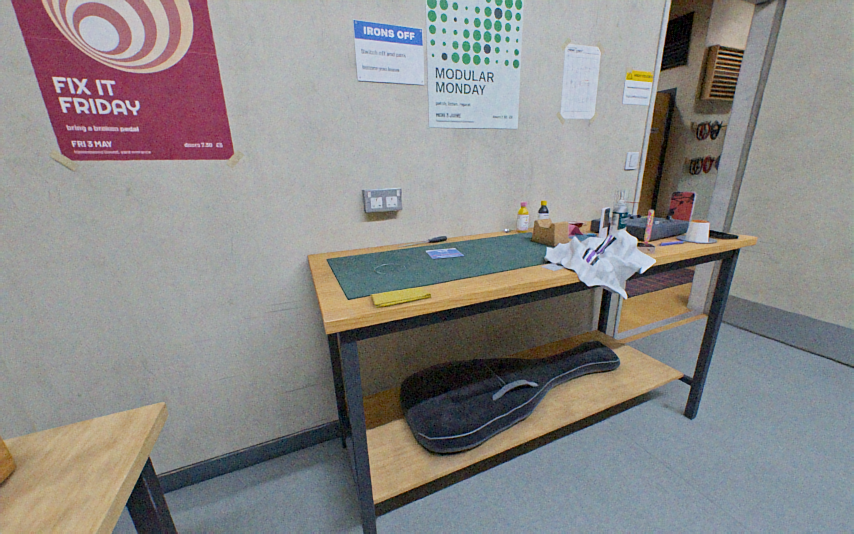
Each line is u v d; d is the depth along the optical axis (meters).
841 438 1.367
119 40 0.873
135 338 1.067
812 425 1.437
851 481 1.187
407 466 1.069
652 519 1.083
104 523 0.373
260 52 0.998
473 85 1.281
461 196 1.391
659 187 4.846
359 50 1.096
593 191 1.677
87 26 0.844
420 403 1.202
